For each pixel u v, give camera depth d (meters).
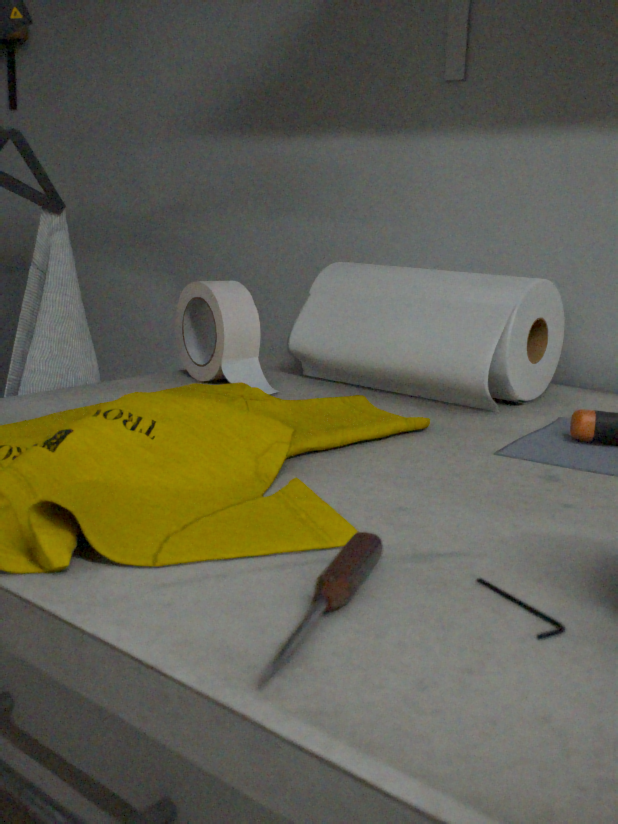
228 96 1.160
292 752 0.299
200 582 0.417
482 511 0.526
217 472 0.557
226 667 0.342
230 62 1.149
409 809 0.270
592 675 0.345
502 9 0.903
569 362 0.915
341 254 1.081
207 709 0.325
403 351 0.809
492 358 0.781
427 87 0.971
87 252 1.402
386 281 0.864
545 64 0.883
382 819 0.277
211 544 0.456
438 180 0.980
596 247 0.878
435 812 0.265
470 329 0.779
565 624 0.387
